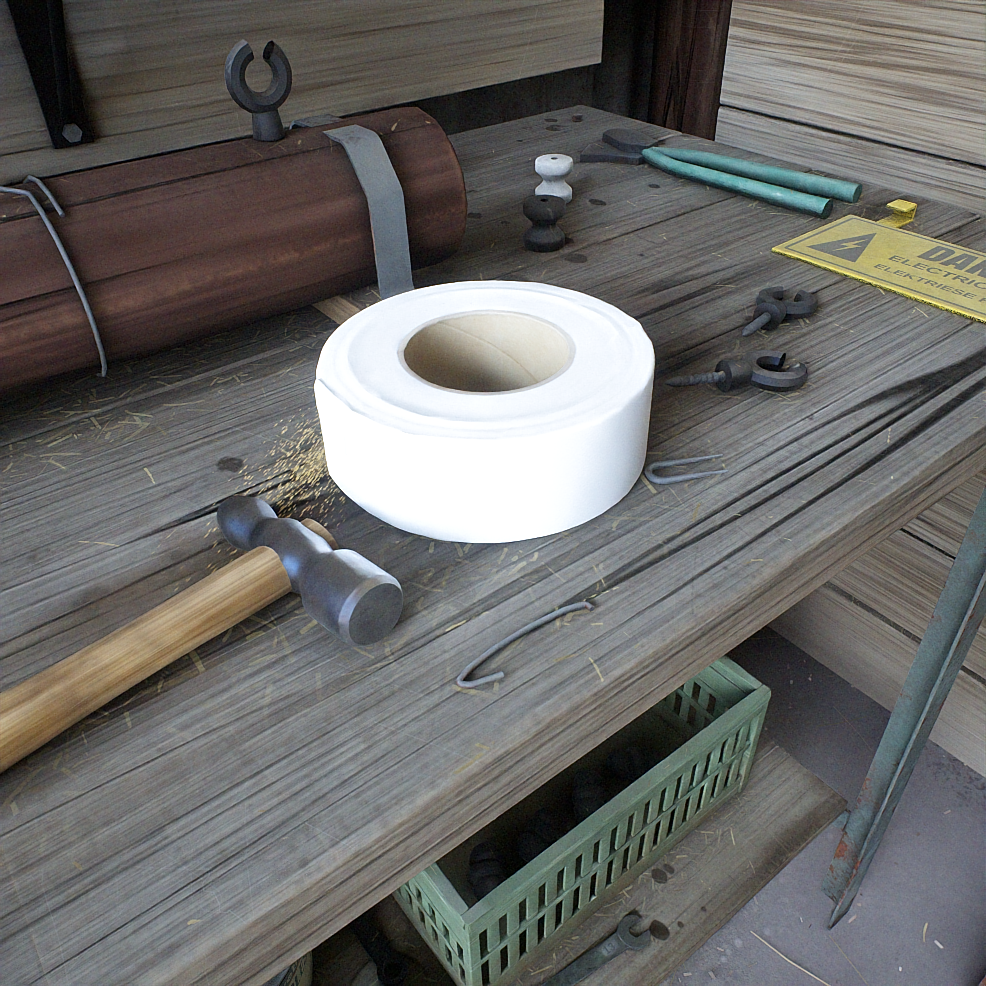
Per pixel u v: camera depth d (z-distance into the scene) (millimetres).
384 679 317
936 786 1244
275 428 452
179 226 430
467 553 371
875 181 991
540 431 348
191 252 433
